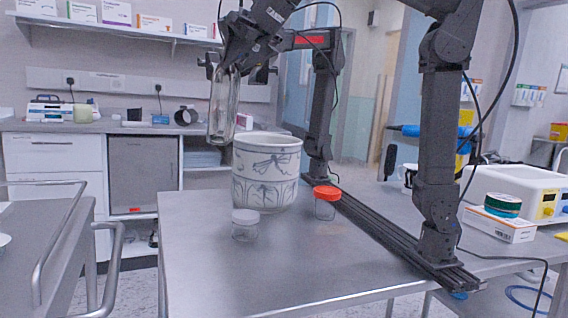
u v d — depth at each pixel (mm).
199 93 2369
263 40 568
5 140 1638
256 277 541
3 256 545
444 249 577
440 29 492
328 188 817
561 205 1034
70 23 1830
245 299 485
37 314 425
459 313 1150
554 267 816
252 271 557
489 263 658
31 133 1671
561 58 3865
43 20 1813
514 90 3694
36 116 1843
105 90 2143
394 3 4717
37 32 1981
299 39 870
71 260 562
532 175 1110
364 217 784
